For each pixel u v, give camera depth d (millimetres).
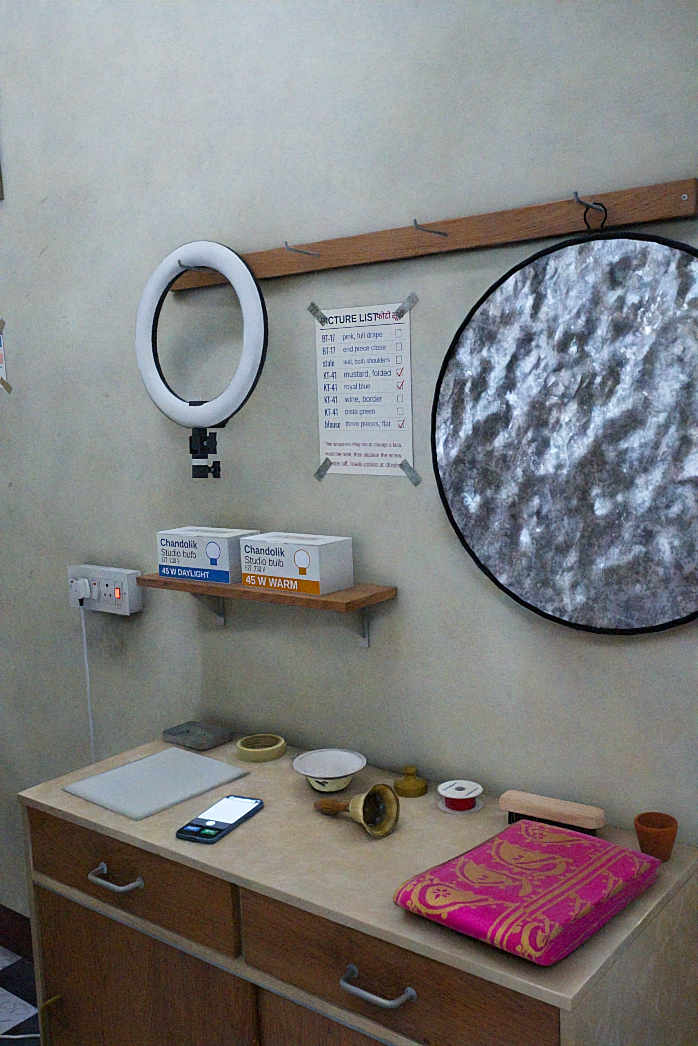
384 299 1730
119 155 2102
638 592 1463
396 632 1806
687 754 1494
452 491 1642
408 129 1658
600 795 1593
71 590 2324
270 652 2011
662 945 1369
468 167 1598
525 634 1640
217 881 1519
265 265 1867
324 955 1396
